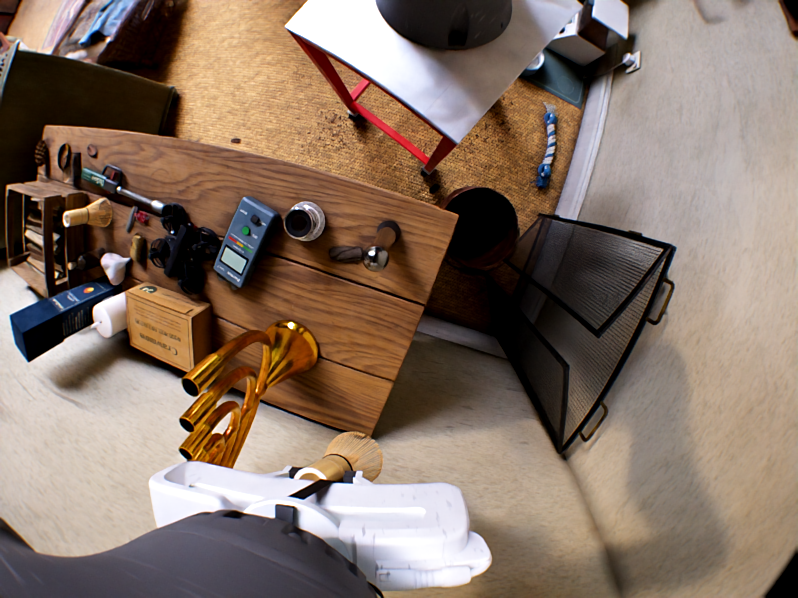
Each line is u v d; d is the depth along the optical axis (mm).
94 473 266
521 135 1072
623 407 529
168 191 459
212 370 179
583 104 988
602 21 578
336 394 537
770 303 200
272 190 445
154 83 919
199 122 1167
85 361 439
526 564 344
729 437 219
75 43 672
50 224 384
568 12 342
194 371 167
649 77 571
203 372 171
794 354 124
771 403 150
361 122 1125
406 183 1179
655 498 319
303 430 550
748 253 265
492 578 318
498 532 414
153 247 484
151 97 946
